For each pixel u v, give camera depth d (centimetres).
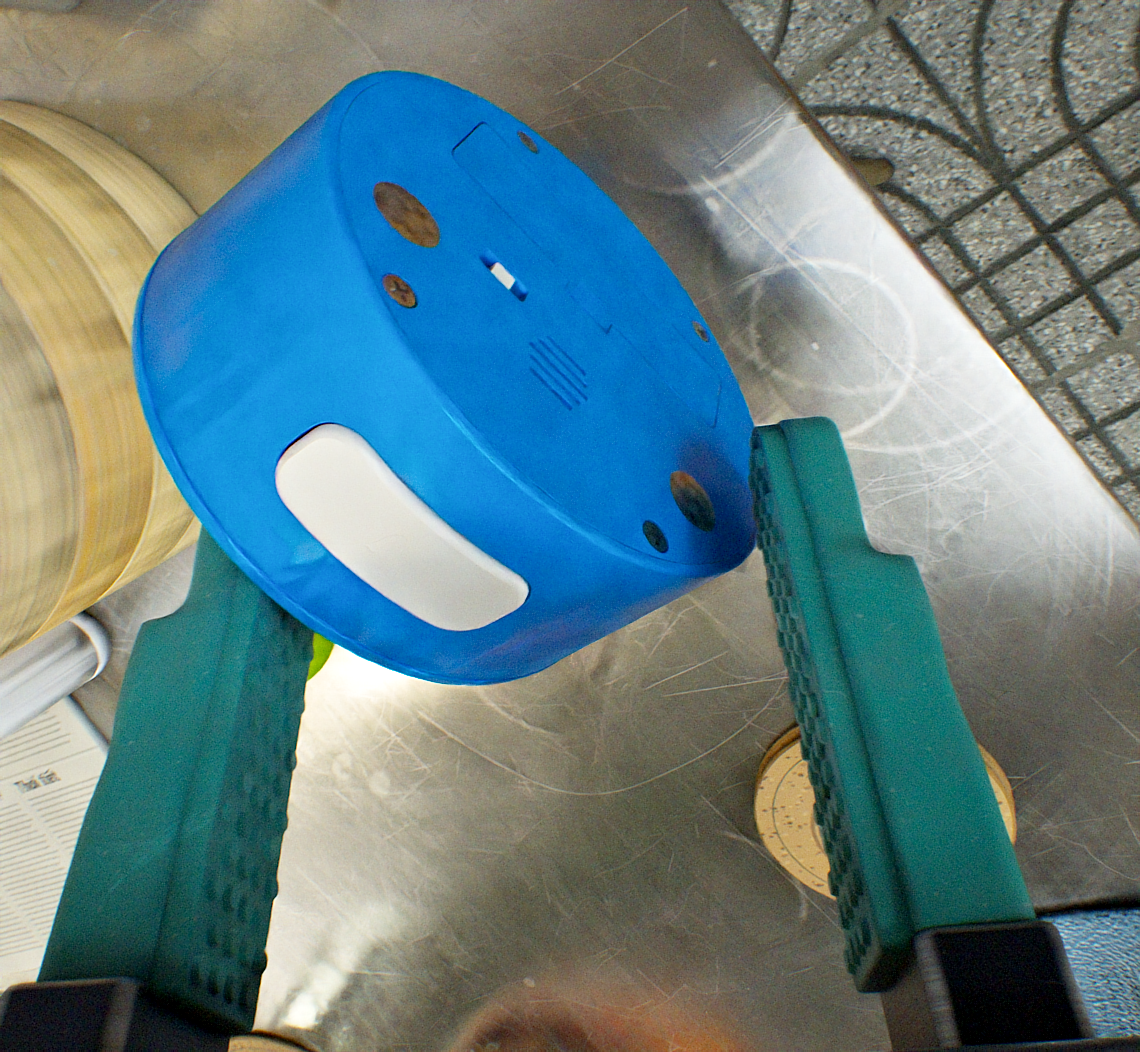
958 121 93.3
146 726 11.2
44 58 35.0
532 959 46.1
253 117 33.9
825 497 12.4
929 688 10.6
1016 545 32.8
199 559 12.8
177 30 33.4
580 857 42.9
